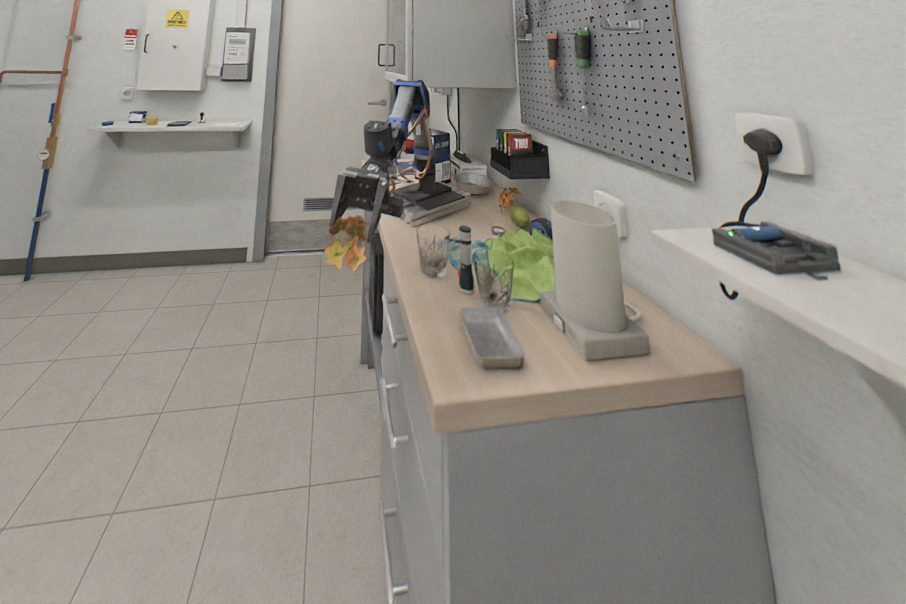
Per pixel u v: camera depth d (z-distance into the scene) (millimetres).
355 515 1034
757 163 551
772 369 535
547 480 505
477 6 1336
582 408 528
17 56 2335
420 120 1099
